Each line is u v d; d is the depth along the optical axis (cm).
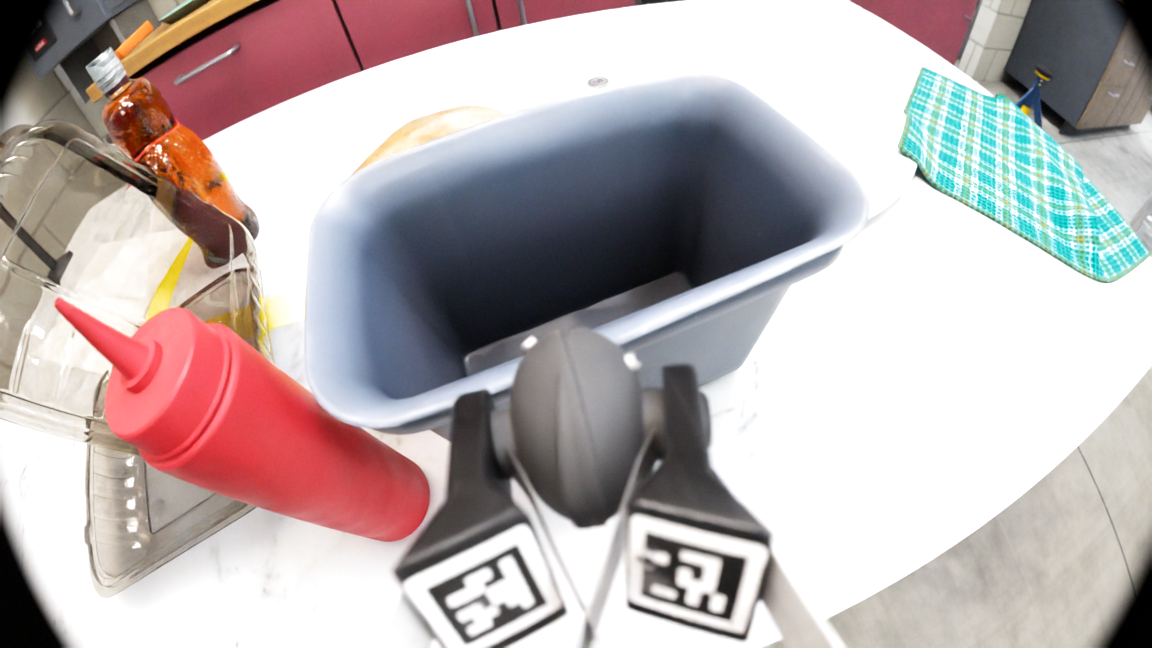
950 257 29.5
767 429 24.1
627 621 19.1
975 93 44.0
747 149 19.5
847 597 18.2
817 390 25.0
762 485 22.3
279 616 19.6
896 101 42.9
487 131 19.4
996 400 22.6
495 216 21.8
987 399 22.7
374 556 21.8
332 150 46.6
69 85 65.8
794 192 17.5
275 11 56.8
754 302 18.1
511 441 7.8
